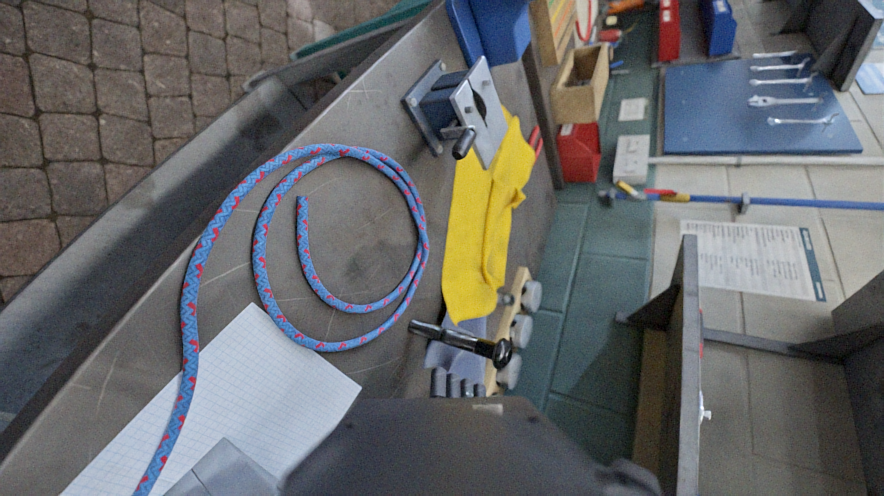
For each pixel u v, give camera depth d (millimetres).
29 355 480
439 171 428
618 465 99
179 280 187
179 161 668
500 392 644
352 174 301
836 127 820
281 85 855
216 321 207
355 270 314
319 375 283
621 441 593
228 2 845
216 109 853
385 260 350
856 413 474
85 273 545
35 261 572
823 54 935
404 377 395
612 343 713
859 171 749
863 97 882
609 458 582
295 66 786
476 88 361
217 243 205
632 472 94
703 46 1321
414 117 362
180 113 780
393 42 348
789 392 544
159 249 648
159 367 179
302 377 268
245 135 786
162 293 179
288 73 817
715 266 737
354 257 311
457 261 487
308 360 272
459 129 336
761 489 479
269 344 240
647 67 1384
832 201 686
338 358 302
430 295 433
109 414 158
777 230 735
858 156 774
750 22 1346
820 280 635
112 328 161
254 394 232
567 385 691
